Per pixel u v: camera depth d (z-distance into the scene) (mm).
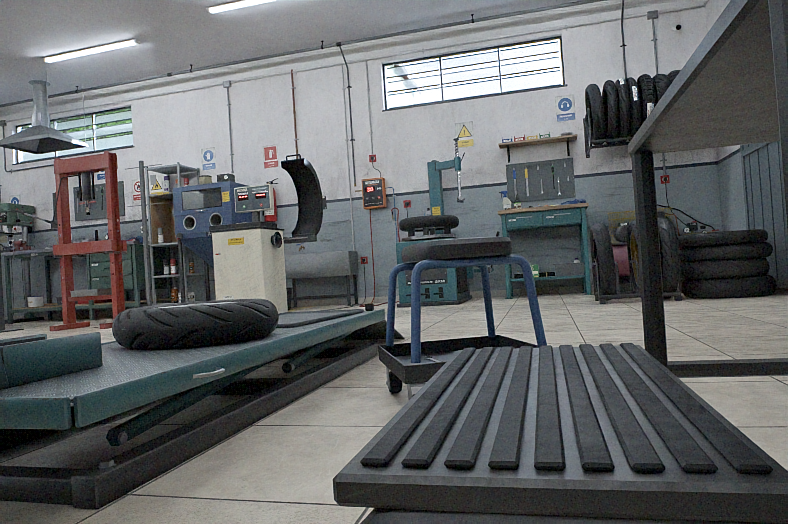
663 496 231
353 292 6541
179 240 6456
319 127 6639
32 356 973
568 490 241
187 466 1031
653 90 5126
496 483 250
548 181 5968
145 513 824
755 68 338
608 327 2720
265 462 1027
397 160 6402
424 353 1604
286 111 6745
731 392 1308
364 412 1356
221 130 6967
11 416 809
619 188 5806
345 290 6565
